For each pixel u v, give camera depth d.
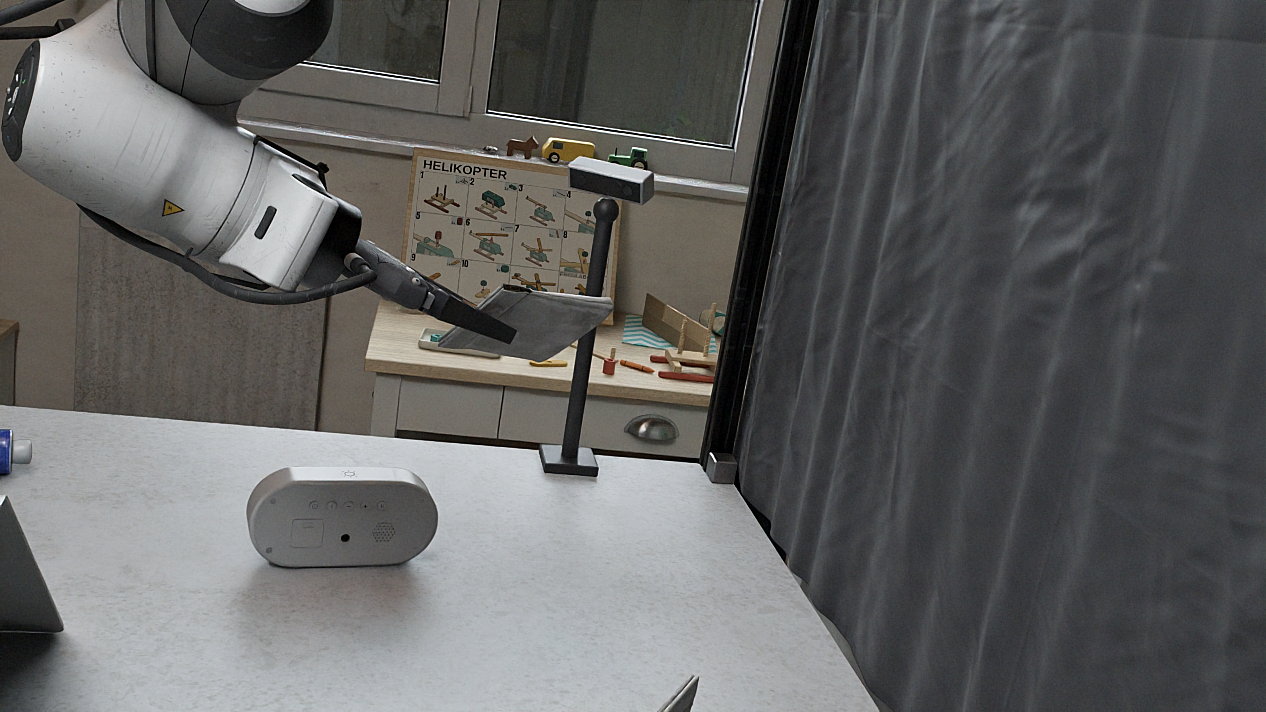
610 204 1.264
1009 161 0.854
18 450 1.105
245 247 0.747
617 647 0.984
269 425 2.616
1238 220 0.621
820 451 1.139
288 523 1.008
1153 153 0.701
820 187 1.223
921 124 0.993
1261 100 0.613
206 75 0.721
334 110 2.603
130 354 2.535
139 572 0.980
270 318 2.548
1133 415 0.685
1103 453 0.711
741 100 2.740
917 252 0.991
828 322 1.164
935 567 0.910
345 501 1.020
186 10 0.671
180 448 1.231
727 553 1.194
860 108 1.129
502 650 0.952
